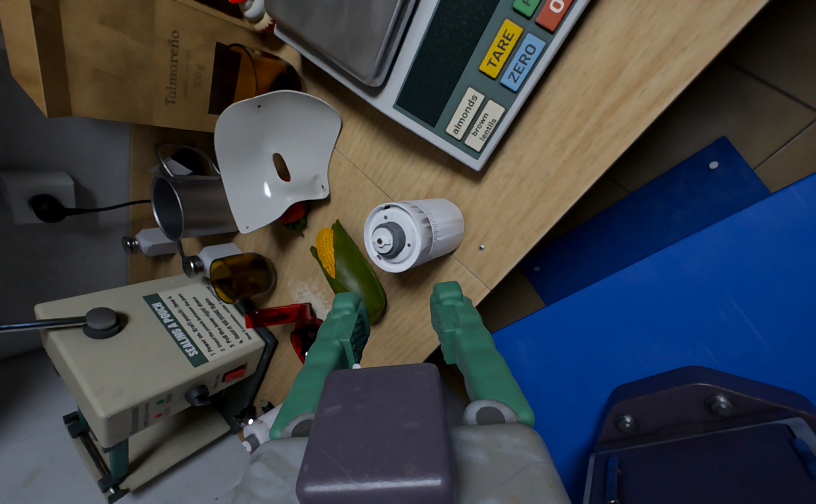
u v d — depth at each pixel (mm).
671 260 382
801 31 737
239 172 428
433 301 186
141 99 402
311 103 395
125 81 380
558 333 476
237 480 791
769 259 338
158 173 650
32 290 716
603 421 445
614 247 1032
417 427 72
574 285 1126
